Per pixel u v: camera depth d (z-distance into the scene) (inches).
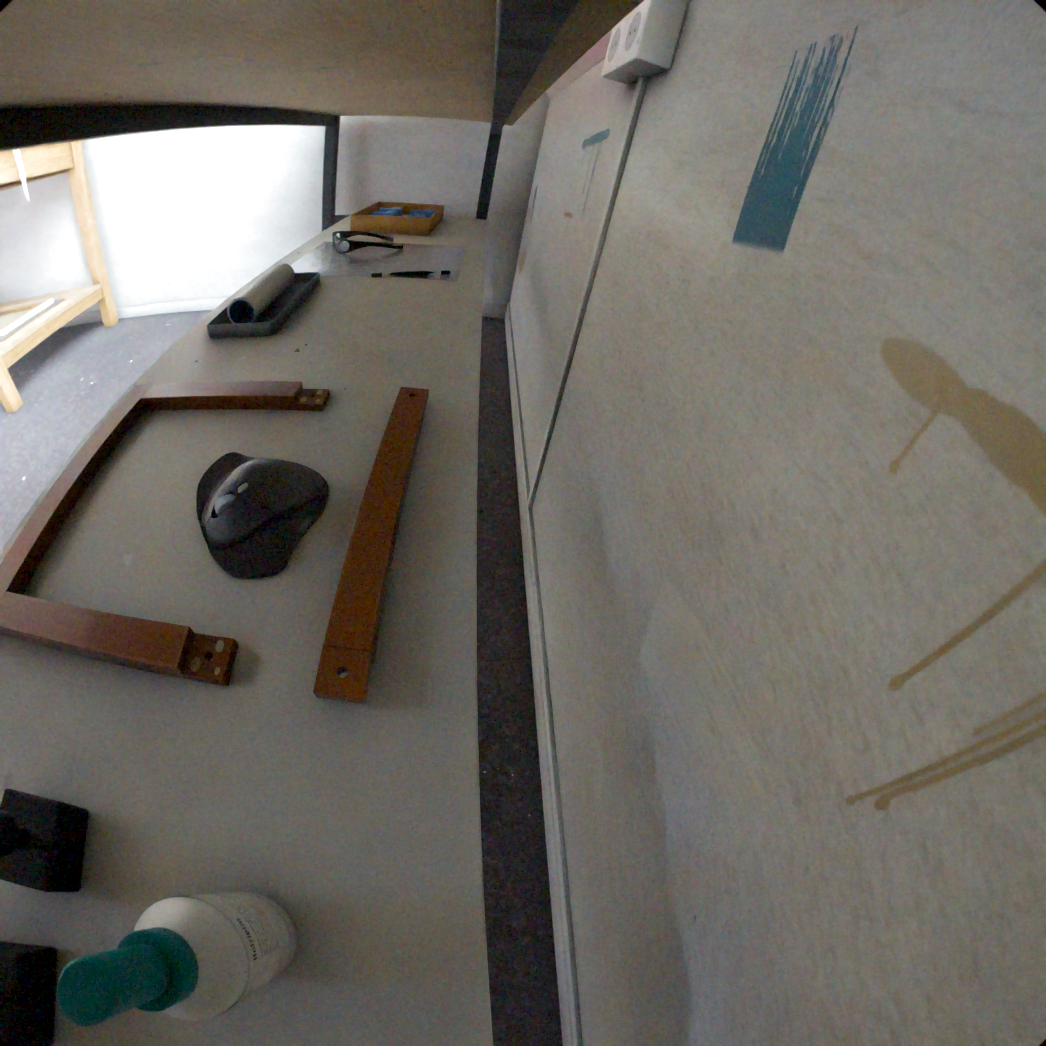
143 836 5.77
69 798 5.52
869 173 4.68
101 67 5.27
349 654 9.44
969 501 3.91
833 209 5.77
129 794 6.24
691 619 11.08
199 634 9.09
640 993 8.89
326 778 8.02
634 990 9.26
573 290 25.64
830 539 6.62
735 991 5.59
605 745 15.76
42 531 9.08
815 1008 3.72
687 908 8.37
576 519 22.39
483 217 50.69
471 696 10.07
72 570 9.27
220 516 10.89
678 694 11.20
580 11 5.01
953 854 2.98
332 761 8.31
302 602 10.80
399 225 38.42
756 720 7.93
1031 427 2.93
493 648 28.96
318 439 15.18
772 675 7.72
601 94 19.96
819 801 5.69
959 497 4.07
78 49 3.83
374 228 38.35
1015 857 2.20
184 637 8.59
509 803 22.21
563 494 25.25
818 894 4.90
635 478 15.50
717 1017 5.66
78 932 3.78
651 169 13.82
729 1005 5.53
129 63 5.67
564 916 16.15
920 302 4.40
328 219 48.00
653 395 14.28
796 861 5.70
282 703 8.90
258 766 7.77
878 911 3.66
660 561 13.19
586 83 23.57
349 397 17.25
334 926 5.88
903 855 3.71
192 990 2.56
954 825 3.14
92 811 5.60
